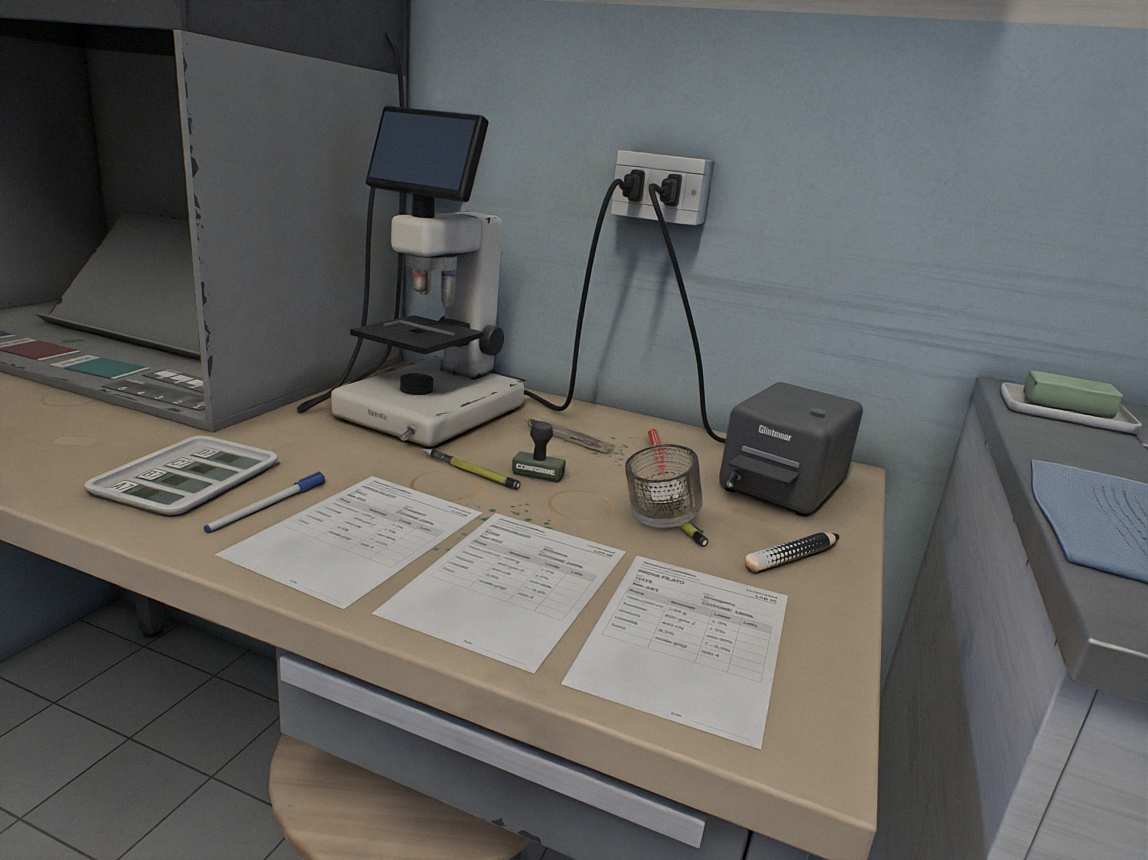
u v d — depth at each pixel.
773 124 0.962
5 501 0.717
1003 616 0.591
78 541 0.677
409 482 0.843
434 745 0.629
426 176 0.888
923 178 0.918
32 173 1.268
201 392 0.998
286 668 0.629
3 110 1.206
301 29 0.904
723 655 0.607
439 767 0.635
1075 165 0.859
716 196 1.014
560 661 0.580
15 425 0.878
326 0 0.931
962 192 0.908
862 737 0.536
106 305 1.209
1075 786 0.459
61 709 1.454
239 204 0.875
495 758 0.570
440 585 0.659
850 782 0.495
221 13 0.797
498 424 1.040
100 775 1.323
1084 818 0.463
